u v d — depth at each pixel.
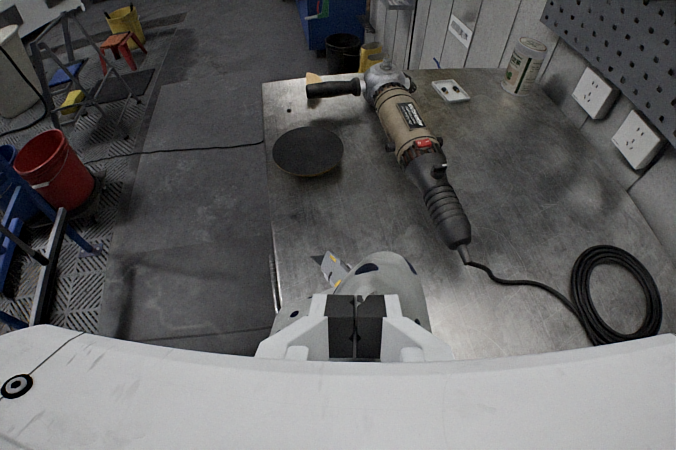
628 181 0.571
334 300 0.113
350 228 0.511
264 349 0.085
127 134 1.988
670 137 0.421
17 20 3.212
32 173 1.195
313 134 0.595
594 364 0.061
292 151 0.570
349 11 2.183
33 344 0.066
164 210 1.626
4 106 2.085
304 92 0.716
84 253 1.461
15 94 2.086
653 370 0.054
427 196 0.481
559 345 0.397
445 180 0.483
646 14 0.398
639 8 0.407
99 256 1.460
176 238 1.530
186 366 0.067
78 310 1.291
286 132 0.599
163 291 1.370
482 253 0.485
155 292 1.365
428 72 0.775
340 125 0.649
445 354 0.082
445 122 0.661
